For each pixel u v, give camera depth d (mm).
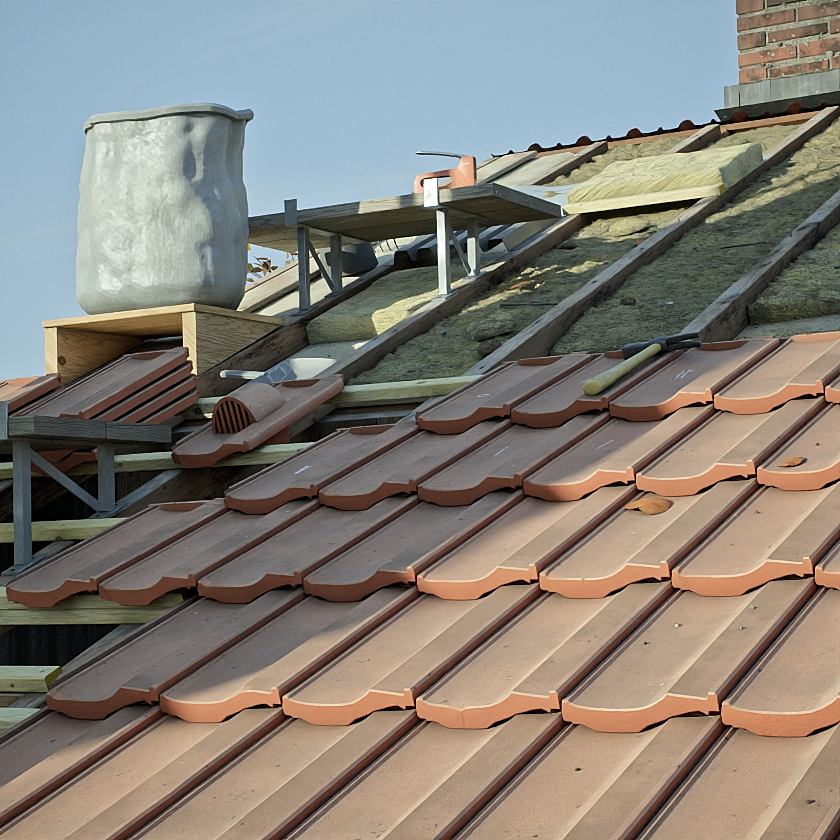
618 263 4759
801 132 6062
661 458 2923
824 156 5735
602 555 2602
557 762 2059
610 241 5284
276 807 2041
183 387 4129
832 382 3088
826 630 2228
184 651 2565
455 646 2379
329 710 2303
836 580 2340
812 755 1931
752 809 1855
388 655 2442
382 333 4594
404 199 4861
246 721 2332
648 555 2500
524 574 2557
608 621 2358
